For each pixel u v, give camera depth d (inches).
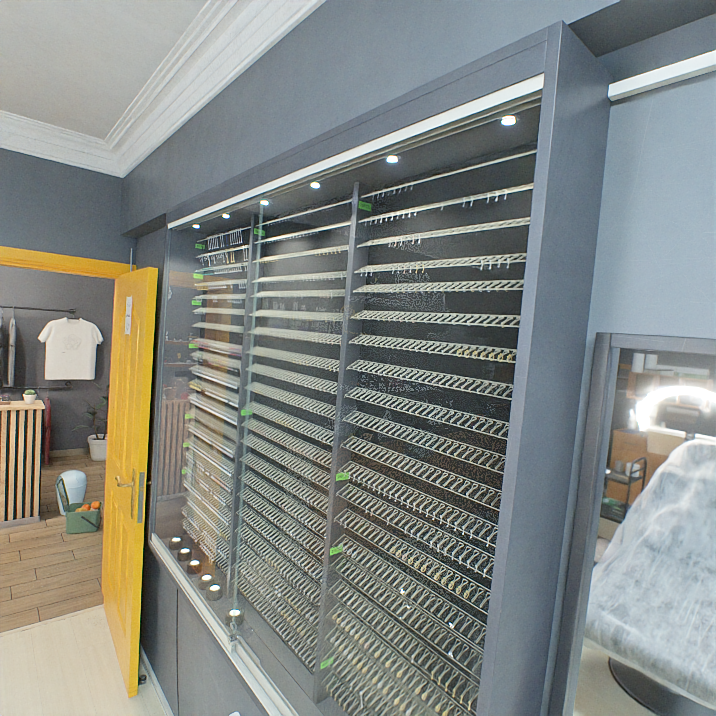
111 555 97.83
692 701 20.65
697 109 21.57
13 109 79.90
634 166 23.73
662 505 21.94
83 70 65.00
